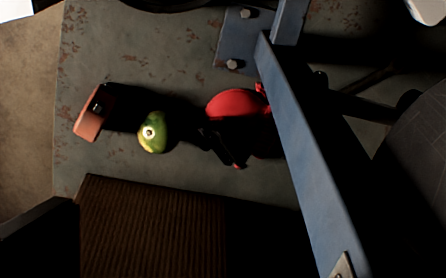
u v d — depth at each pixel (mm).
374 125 601
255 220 685
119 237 522
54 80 1454
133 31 528
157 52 543
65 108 580
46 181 1676
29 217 81
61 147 612
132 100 576
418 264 81
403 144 227
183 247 531
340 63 553
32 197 1719
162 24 525
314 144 246
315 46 541
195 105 582
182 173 637
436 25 522
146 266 486
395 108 393
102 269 463
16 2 533
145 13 517
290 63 399
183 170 634
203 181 645
